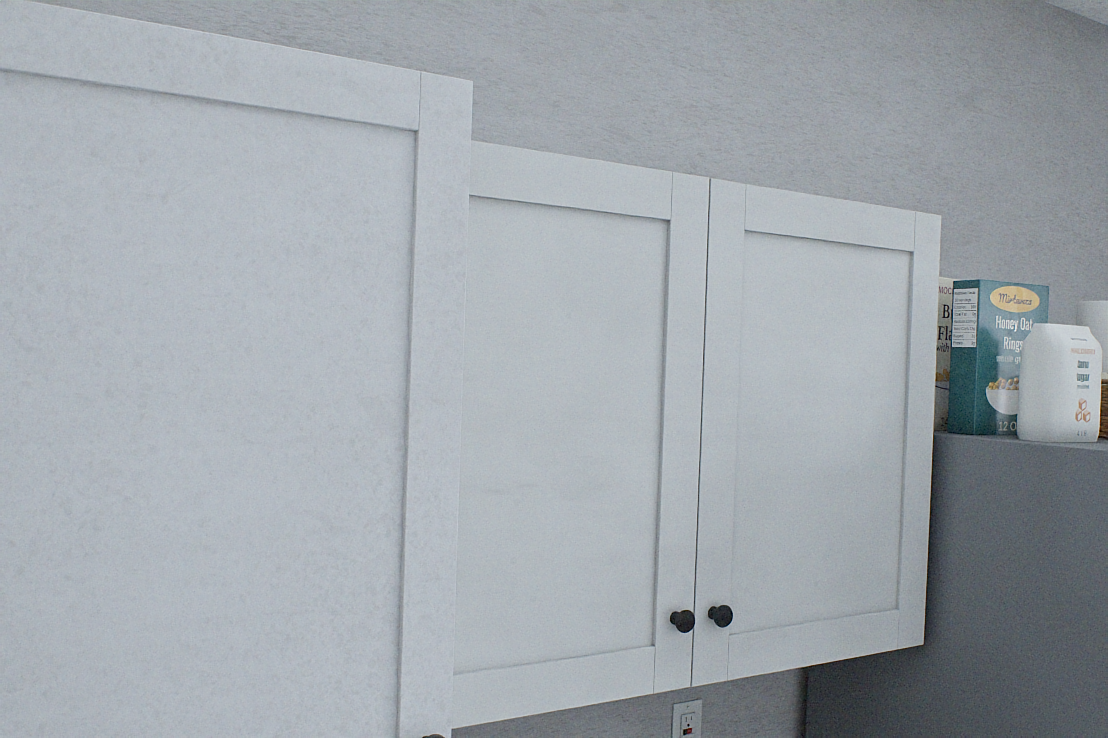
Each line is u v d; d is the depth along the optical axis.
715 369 1.607
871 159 2.260
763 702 2.137
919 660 1.918
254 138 0.963
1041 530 1.722
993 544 1.797
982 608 1.811
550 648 1.472
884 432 1.826
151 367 0.921
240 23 1.539
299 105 0.977
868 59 2.248
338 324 1.011
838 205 1.739
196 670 0.948
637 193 1.519
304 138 0.988
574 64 1.850
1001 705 1.774
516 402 1.431
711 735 2.065
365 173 1.021
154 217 0.918
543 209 1.445
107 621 0.906
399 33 1.673
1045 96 2.593
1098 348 1.843
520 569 1.442
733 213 1.617
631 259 1.527
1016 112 2.531
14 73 0.855
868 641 1.809
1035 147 2.575
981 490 1.820
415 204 1.044
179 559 0.938
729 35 2.038
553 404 1.463
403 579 1.048
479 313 1.397
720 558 1.623
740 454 1.649
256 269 0.968
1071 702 1.668
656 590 1.562
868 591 1.817
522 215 1.428
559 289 1.463
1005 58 2.503
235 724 0.968
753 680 2.120
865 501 1.805
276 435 0.982
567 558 1.483
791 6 2.124
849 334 1.772
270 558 0.982
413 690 1.057
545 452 1.458
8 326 0.859
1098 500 1.641
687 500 1.585
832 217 1.732
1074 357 1.801
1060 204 2.638
